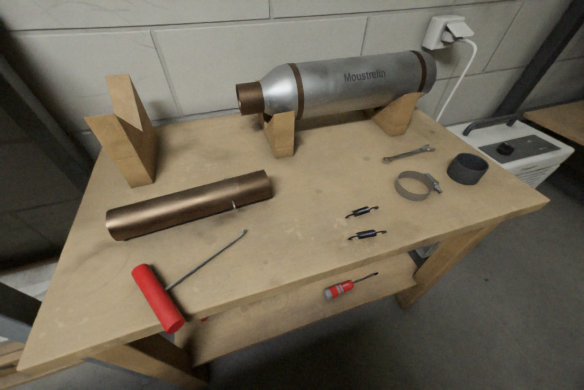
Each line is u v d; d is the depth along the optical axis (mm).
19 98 453
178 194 375
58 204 692
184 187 456
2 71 427
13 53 456
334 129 599
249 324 672
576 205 1226
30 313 374
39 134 502
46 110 508
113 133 375
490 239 1081
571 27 748
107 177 473
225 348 631
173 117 624
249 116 639
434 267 666
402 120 553
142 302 311
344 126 609
